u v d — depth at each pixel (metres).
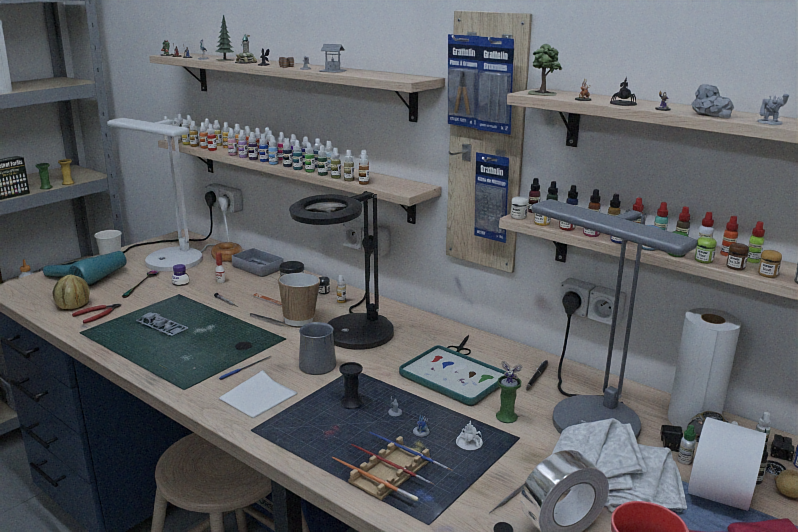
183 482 1.663
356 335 1.695
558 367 1.596
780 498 1.189
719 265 1.270
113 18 2.421
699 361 1.317
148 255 2.192
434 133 1.716
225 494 1.626
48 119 2.656
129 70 2.446
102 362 1.603
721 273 1.251
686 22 1.289
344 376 1.426
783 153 1.249
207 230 2.417
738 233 1.338
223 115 2.193
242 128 2.154
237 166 2.220
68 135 2.722
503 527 1.123
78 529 2.156
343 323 1.753
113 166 2.583
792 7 1.174
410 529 1.122
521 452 1.312
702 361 1.313
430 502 1.178
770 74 1.226
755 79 1.243
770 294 1.331
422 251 1.845
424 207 1.799
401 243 1.882
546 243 1.608
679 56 1.314
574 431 1.296
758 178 1.287
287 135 2.038
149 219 2.632
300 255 2.150
